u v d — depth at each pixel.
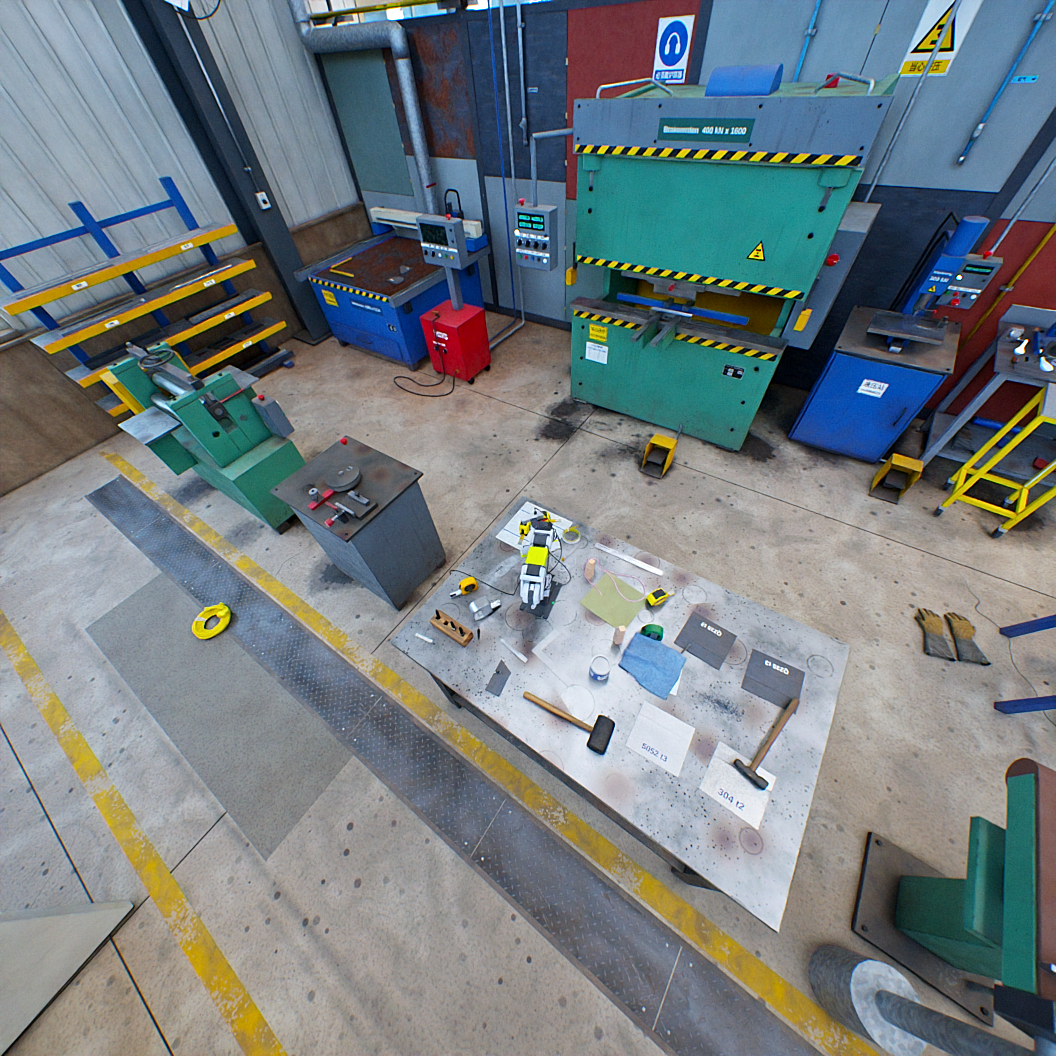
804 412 3.553
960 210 2.632
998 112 2.324
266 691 2.490
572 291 4.510
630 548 1.891
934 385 2.647
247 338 4.474
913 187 2.684
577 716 1.469
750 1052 1.515
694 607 1.689
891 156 2.643
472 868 1.902
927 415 3.445
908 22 2.295
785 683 1.480
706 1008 1.588
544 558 1.479
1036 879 1.056
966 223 2.290
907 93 2.452
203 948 1.806
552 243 2.877
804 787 1.291
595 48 3.095
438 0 3.307
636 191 2.612
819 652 1.540
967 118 2.393
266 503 3.017
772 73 2.290
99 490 3.760
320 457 2.449
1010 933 1.046
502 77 3.552
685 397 3.344
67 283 3.233
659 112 2.254
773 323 3.480
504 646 1.650
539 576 1.435
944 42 2.273
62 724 2.464
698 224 2.544
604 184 2.686
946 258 2.405
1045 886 1.039
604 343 3.433
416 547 2.590
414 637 1.705
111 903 1.822
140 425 2.756
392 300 3.843
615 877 1.844
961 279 2.554
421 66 3.858
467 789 2.095
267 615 2.813
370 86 4.258
